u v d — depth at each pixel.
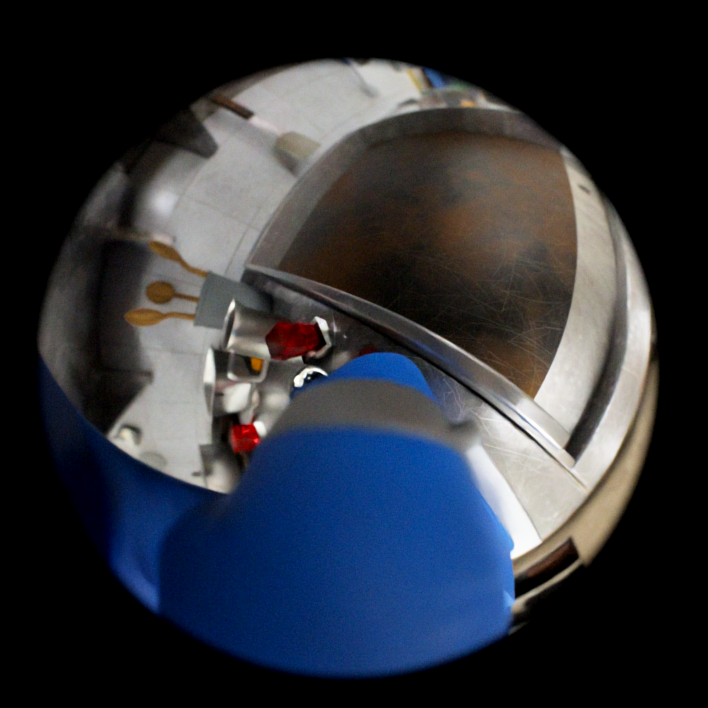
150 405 0.307
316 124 0.143
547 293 0.077
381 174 0.197
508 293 0.104
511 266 0.099
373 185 0.207
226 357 0.366
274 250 0.331
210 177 0.141
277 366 0.305
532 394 0.090
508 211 0.086
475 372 0.070
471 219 0.118
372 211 0.204
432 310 0.152
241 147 0.121
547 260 0.070
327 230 0.264
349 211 0.235
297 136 0.143
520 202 0.071
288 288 0.313
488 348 0.118
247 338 0.216
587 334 0.058
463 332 0.133
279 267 0.356
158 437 0.357
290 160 0.215
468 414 0.125
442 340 0.081
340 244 0.237
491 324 0.117
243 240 0.308
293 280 0.171
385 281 0.185
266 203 0.277
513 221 0.086
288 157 0.205
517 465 0.088
